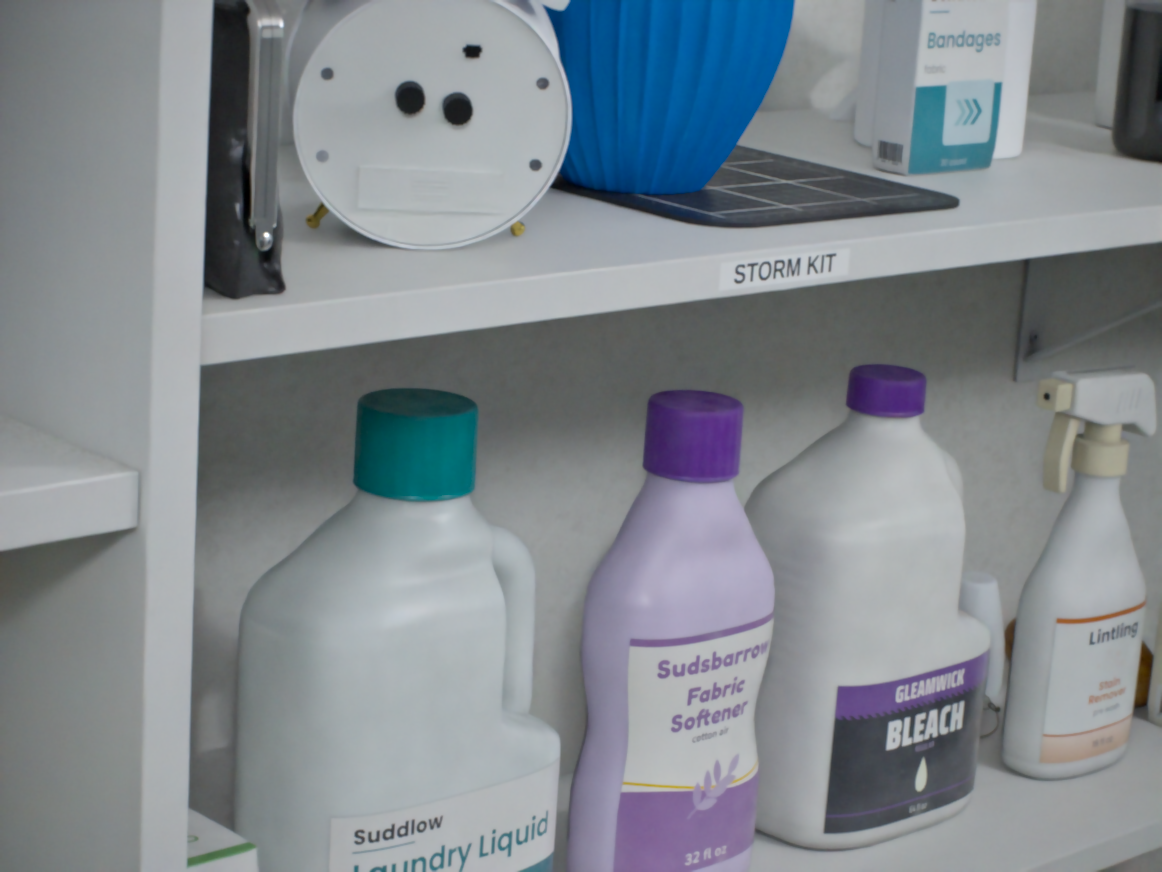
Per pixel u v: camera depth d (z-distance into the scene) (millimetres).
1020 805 1675
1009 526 1914
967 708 1623
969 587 1836
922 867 1576
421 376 1522
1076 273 1895
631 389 1634
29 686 982
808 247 1255
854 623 1546
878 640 1555
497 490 1582
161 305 895
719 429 1441
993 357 1856
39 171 930
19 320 952
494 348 1553
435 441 1322
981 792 1691
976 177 1470
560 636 1645
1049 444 1666
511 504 1592
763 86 1327
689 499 1450
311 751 1314
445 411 1330
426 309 1112
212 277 1067
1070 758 1711
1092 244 1396
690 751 1479
